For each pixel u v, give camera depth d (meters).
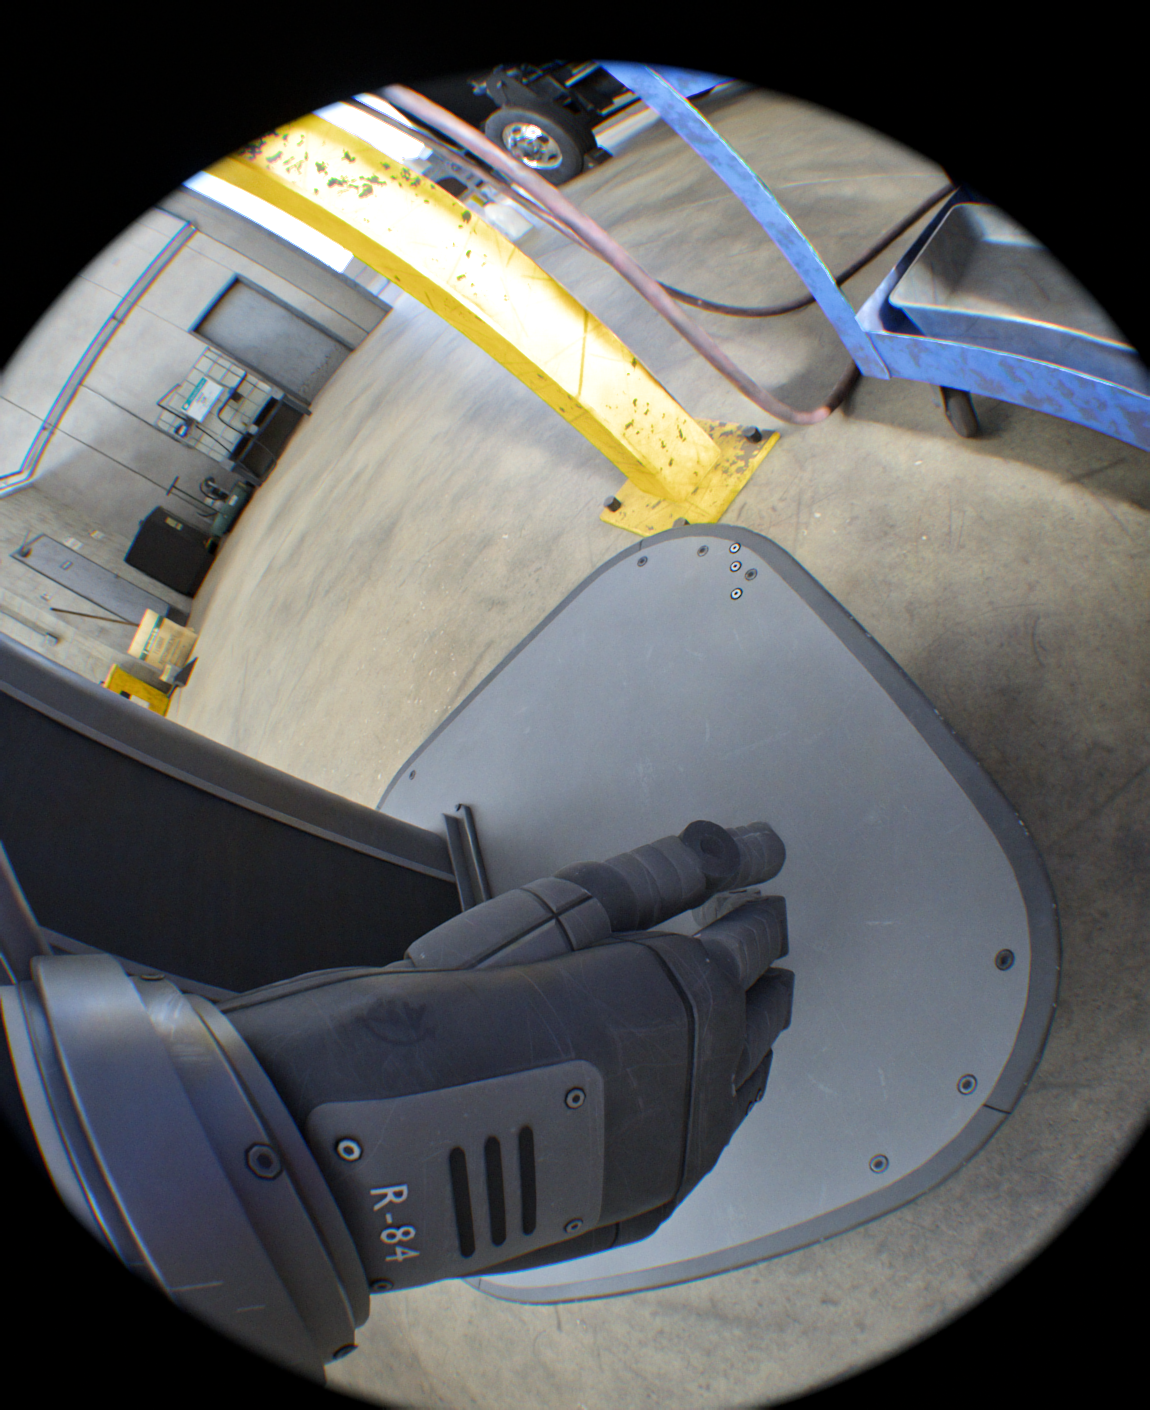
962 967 0.198
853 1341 0.271
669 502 0.818
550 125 2.729
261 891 0.273
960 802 0.225
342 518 2.089
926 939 0.214
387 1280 0.053
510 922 0.093
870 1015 0.217
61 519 4.809
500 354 0.637
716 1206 0.218
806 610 0.315
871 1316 0.278
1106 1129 0.238
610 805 0.358
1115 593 0.375
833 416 0.684
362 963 0.293
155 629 3.804
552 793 0.394
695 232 1.248
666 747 0.347
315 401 6.236
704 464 0.773
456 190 2.814
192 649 4.052
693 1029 0.088
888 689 0.268
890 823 0.245
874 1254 0.315
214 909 0.244
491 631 1.015
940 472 0.548
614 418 0.683
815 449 0.686
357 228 0.431
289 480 3.926
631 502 0.876
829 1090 0.214
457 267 0.503
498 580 1.068
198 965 0.218
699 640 0.360
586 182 2.905
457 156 0.594
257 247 4.828
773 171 1.171
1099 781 0.353
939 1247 0.282
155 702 3.878
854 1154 0.192
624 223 1.703
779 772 0.293
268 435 6.353
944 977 0.202
